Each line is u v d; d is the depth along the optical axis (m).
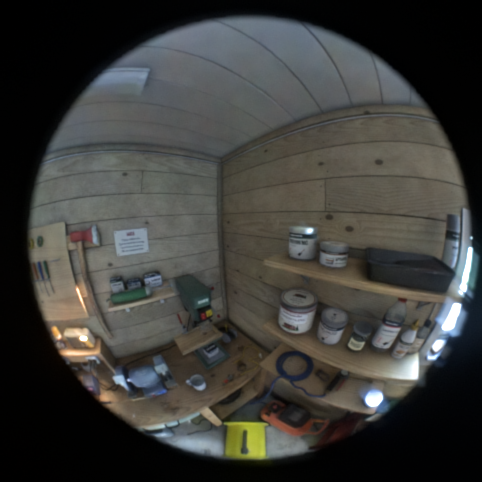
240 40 0.116
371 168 0.367
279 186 0.687
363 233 0.431
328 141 0.465
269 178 0.726
